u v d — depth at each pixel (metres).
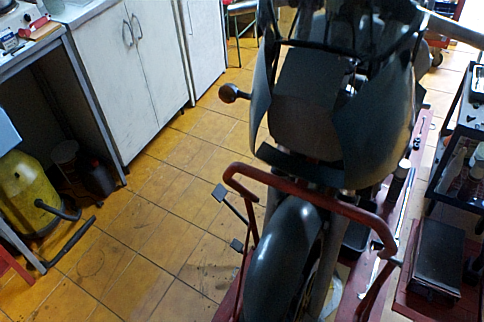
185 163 2.279
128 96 2.000
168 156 2.347
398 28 0.598
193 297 1.664
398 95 0.542
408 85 0.555
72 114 2.103
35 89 1.989
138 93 2.066
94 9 1.619
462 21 3.056
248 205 1.157
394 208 1.598
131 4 1.825
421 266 1.507
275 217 0.774
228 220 1.937
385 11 0.548
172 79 2.314
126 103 2.003
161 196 2.113
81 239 1.969
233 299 1.402
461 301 1.496
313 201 0.704
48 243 1.978
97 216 2.068
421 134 1.885
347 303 1.338
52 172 2.252
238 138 2.381
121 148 2.075
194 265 1.776
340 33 0.669
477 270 1.484
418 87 0.647
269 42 0.703
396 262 0.924
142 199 2.115
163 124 2.370
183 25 2.257
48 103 2.062
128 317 1.636
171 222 1.974
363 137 0.547
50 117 2.125
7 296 1.784
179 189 2.134
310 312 0.931
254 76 0.647
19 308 1.732
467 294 1.513
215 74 2.779
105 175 2.082
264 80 0.583
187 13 2.248
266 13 0.638
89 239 1.963
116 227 1.997
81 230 1.961
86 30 1.633
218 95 2.745
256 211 1.956
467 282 1.532
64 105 2.088
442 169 1.534
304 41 0.606
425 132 1.896
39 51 1.468
